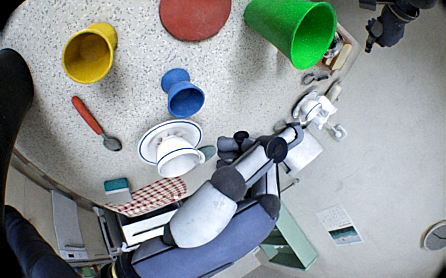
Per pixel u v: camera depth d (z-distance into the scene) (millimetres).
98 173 225
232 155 140
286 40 113
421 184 270
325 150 826
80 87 110
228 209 68
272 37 132
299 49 157
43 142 100
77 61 70
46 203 512
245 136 124
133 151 248
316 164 916
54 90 83
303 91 443
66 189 922
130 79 150
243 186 74
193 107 189
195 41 161
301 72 345
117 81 140
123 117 183
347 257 713
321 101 540
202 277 56
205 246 60
